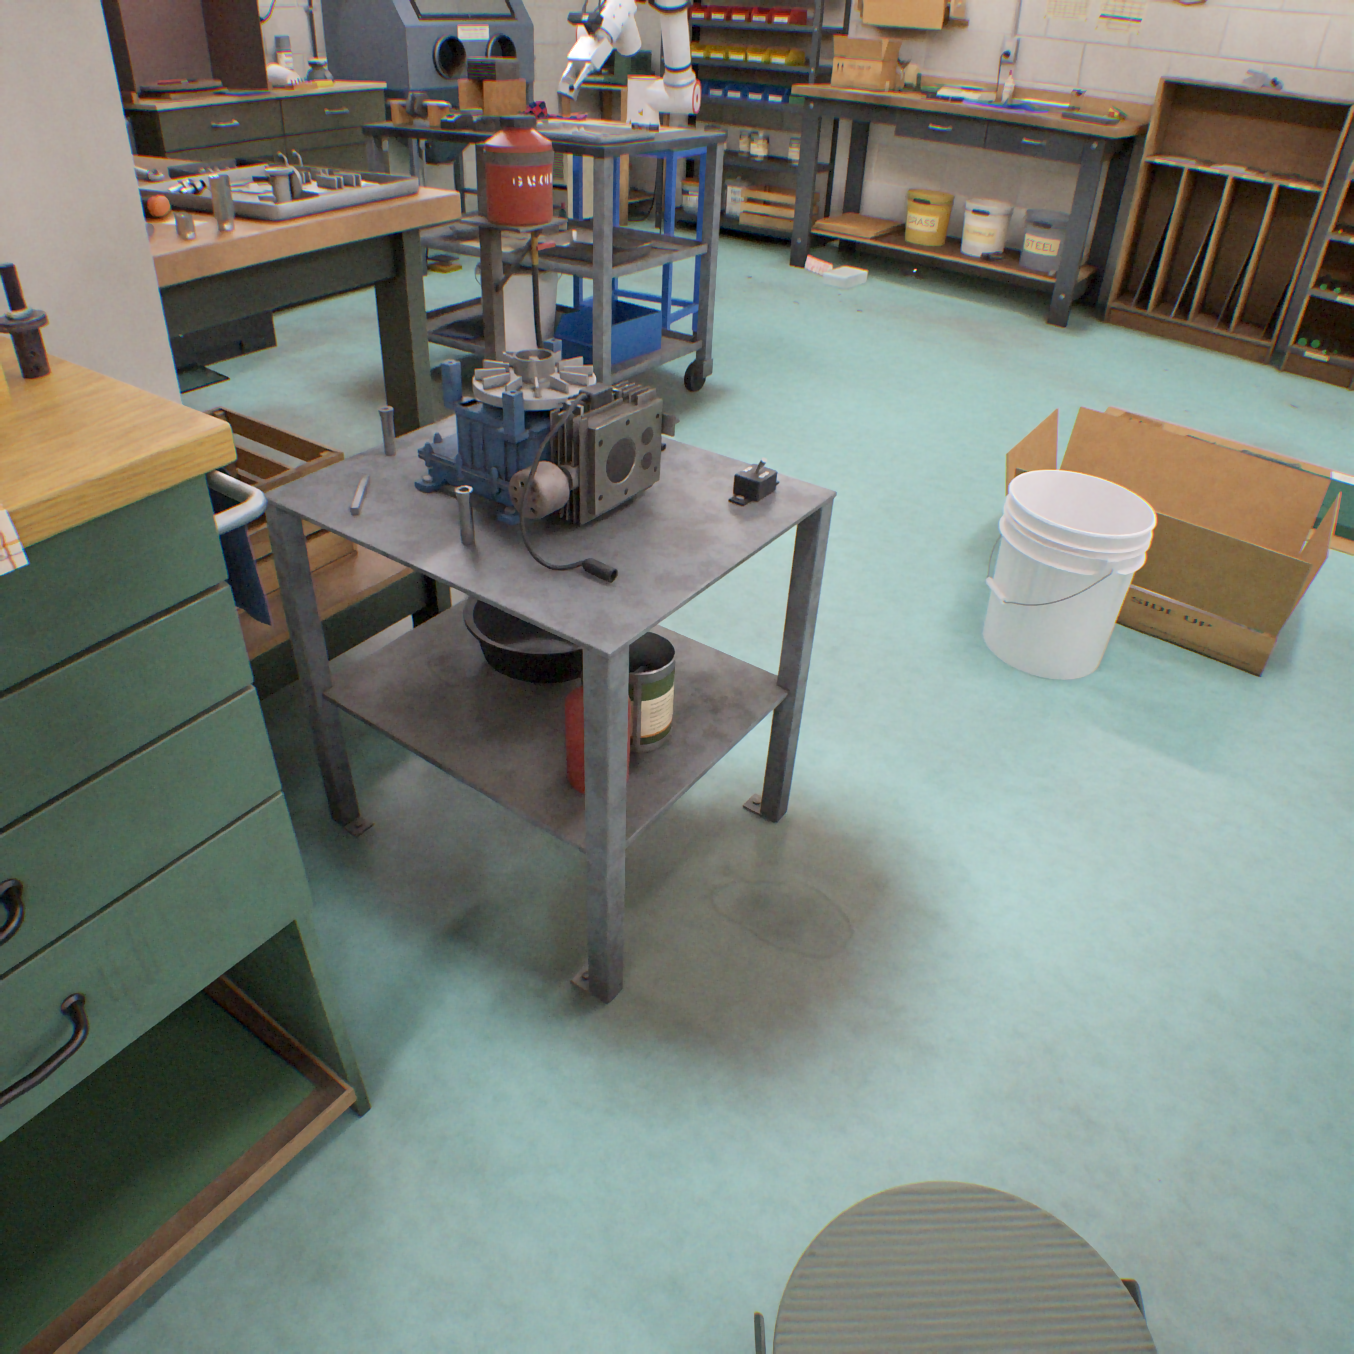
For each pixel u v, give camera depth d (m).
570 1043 1.296
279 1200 1.093
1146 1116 1.212
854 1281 0.744
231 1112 1.088
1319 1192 1.118
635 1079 1.254
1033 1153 1.173
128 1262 0.943
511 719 1.414
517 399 1.117
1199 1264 1.051
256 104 3.543
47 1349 0.869
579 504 1.195
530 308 3.033
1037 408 3.384
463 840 1.595
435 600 1.944
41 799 0.652
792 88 4.465
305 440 1.817
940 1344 0.703
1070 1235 0.775
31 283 0.964
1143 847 1.623
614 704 1.042
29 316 0.693
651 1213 1.107
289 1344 0.963
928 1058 1.288
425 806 1.656
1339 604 2.346
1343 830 1.663
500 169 1.245
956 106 4.071
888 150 4.993
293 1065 1.150
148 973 0.792
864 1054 1.293
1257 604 1.975
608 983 1.319
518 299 3.004
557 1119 1.203
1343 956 1.427
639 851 1.591
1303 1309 1.006
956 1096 1.241
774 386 3.415
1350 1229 1.079
